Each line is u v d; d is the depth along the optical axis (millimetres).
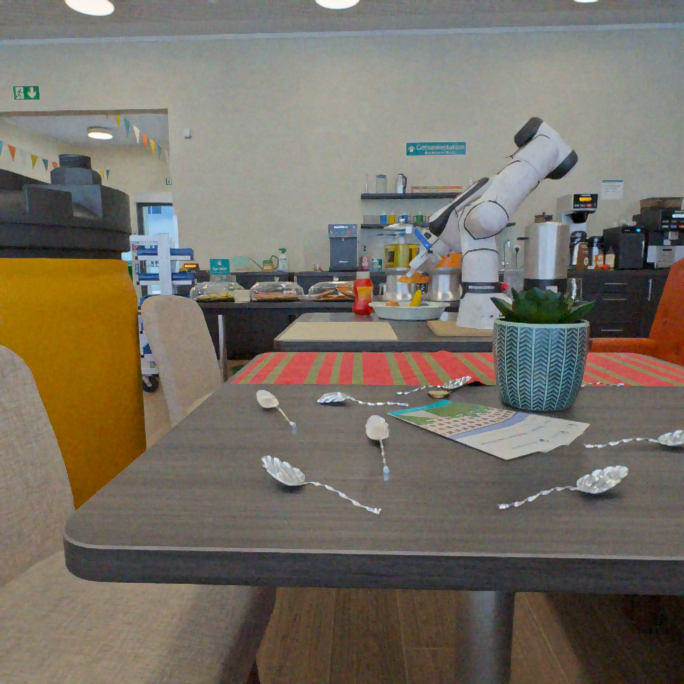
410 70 5358
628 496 472
